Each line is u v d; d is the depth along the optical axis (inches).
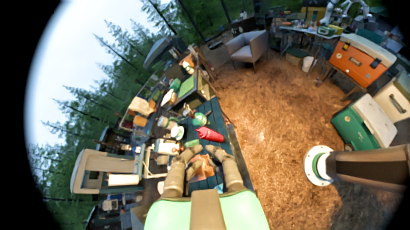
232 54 57.68
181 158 3.45
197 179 11.39
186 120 25.23
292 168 24.62
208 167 13.79
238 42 51.42
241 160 27.94
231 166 3.22
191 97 27.68
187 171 4.08
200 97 28.96
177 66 32.69
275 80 47.66
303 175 20.94
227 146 15.45
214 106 22.11
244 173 25.18
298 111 33.07
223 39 182.62
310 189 16.69
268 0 27.75
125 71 310.00
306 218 11.13
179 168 2.73
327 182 13.32
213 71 91.50
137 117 28.74
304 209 13.71
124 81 528.64
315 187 15.94
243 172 25.51
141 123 30.14
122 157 52.58
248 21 55.66
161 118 20.14
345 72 13.21
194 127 22.01
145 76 421.92
